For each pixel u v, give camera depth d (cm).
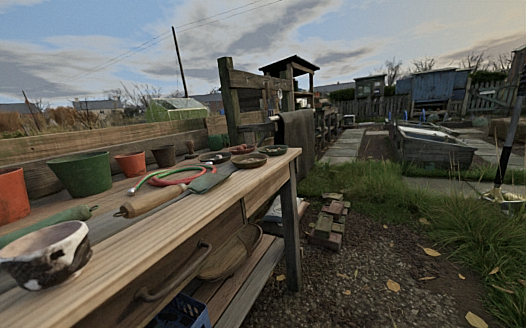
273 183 71.0
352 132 599.9
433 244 129.1
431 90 680.3
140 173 68.9
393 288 101.9
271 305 99.4
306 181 240.5
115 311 27.7
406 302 94.6
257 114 174.0
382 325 86.0
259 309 98.0
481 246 118.0
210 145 100.2
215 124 128.3
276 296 103.9
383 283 105.4
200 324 60.9
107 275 25.2
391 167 259.7
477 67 4875.7
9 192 41.7
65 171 49.6
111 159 72.1
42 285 22.0
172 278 35.6
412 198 180.7
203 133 110.3
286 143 120.2
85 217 31.7
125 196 51.6
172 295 35.8
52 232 26.5
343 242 138.8
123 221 38.4
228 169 66.7
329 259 125.0
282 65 300.7
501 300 88.2
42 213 45.7
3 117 2756.2
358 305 95.4
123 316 28.6
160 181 54.2
